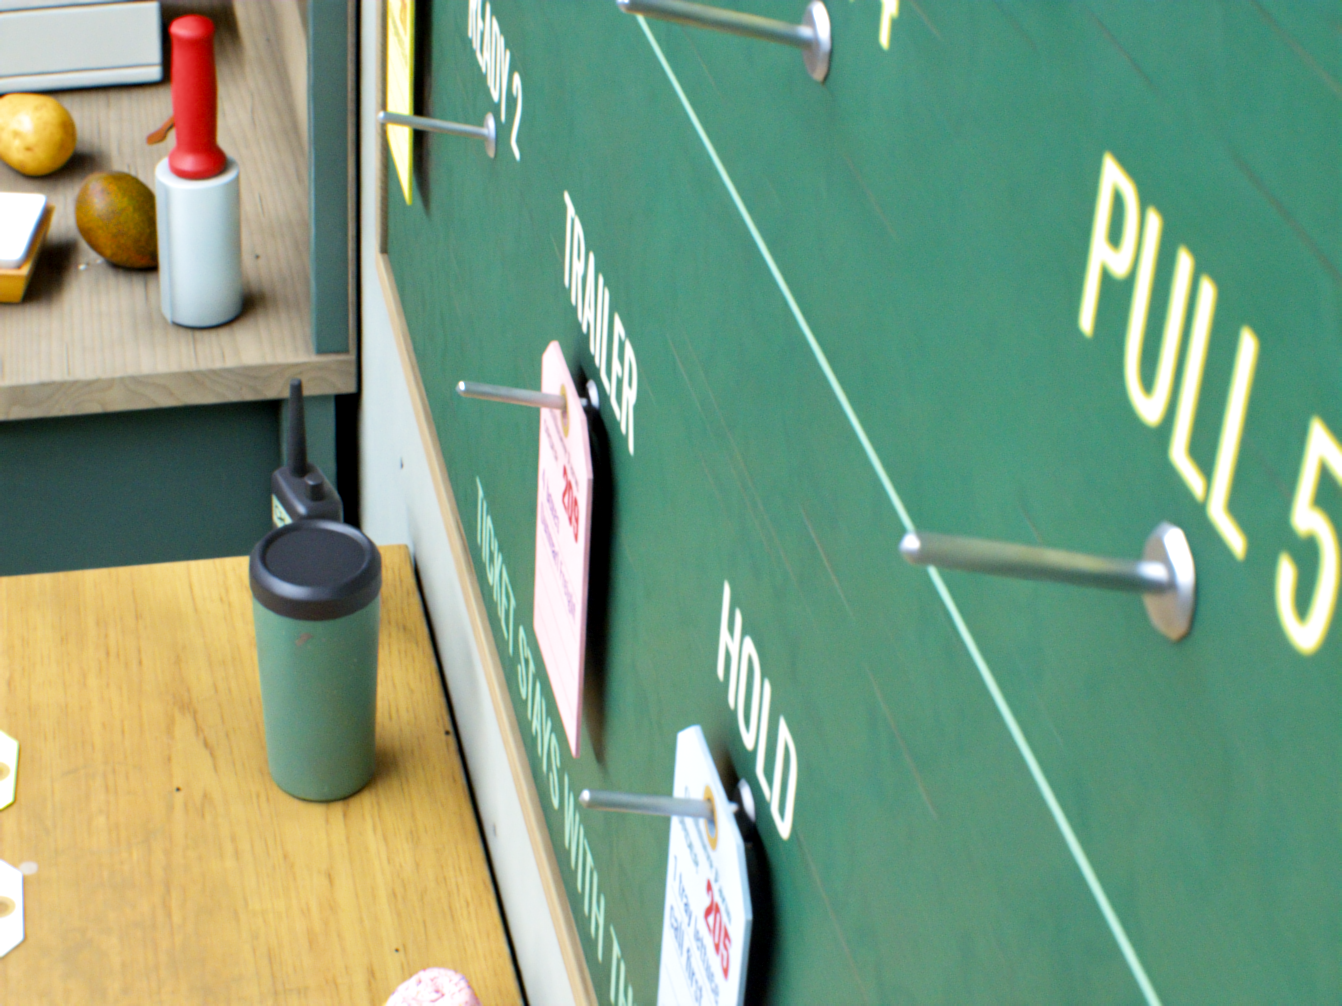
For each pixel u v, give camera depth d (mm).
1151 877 488
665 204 849
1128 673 492
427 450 1465
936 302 587
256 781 1595
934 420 595
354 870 1534
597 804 785
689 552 856
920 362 602
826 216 668
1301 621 416
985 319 555
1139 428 477
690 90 802
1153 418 469
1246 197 423
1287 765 425
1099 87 481
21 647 1691
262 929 1486
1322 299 399
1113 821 505
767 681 768
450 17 1292
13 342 2051
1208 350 444
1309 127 398
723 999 806
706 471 823
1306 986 423
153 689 1664
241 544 2201
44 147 2248
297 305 2123
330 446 2114
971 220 559
